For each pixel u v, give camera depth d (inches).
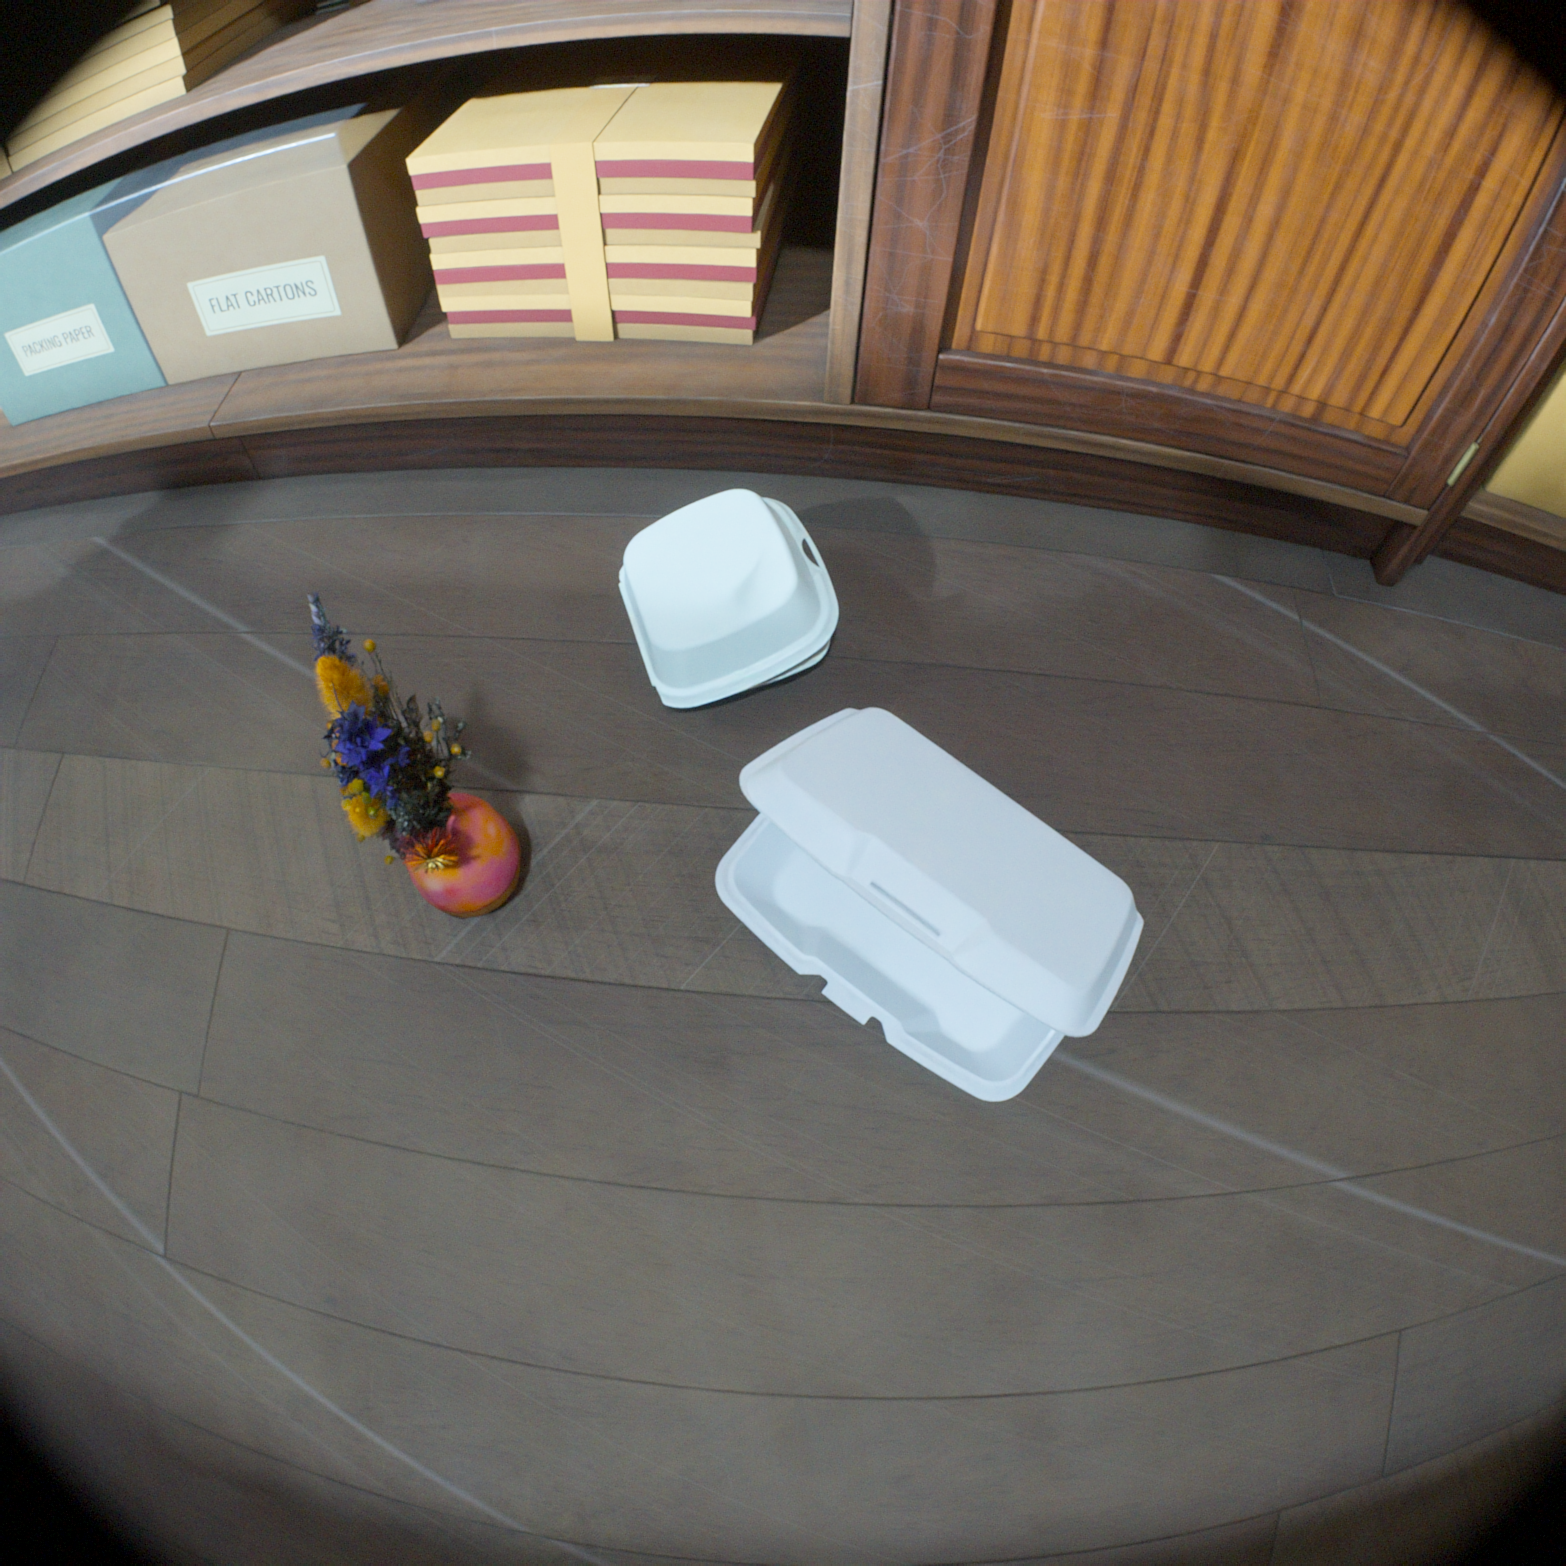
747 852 22.86
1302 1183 20.58
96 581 27.83
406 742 16.83
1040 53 15.00
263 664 26.28
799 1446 17.65
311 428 27.71
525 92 22.43
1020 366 23.78
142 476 28.94
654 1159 20.71
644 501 29.39
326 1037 21.41
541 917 23.22
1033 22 14.37
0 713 25.12
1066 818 25.01
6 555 28.62
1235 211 17.91
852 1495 17.06
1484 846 25.14
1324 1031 22.44
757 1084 21.64
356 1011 21.79
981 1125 21.35
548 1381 18.04
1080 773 25.64
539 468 30.01
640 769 25.16
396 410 25.83
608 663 26.60
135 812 23.80
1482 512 27.25
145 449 27.60
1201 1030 22.47
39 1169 18.46
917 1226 20.24
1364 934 23.72
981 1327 19.12
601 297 25.27
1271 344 21.52
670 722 25.82
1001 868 20.12
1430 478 24.45
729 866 22.61
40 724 25.01
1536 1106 21.15
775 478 30.02
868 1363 18.69
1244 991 22.95
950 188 18.74
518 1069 21.47
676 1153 20.80
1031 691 26.75
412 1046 21.51
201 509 29.32
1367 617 29.00
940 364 24.01
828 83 28.59
